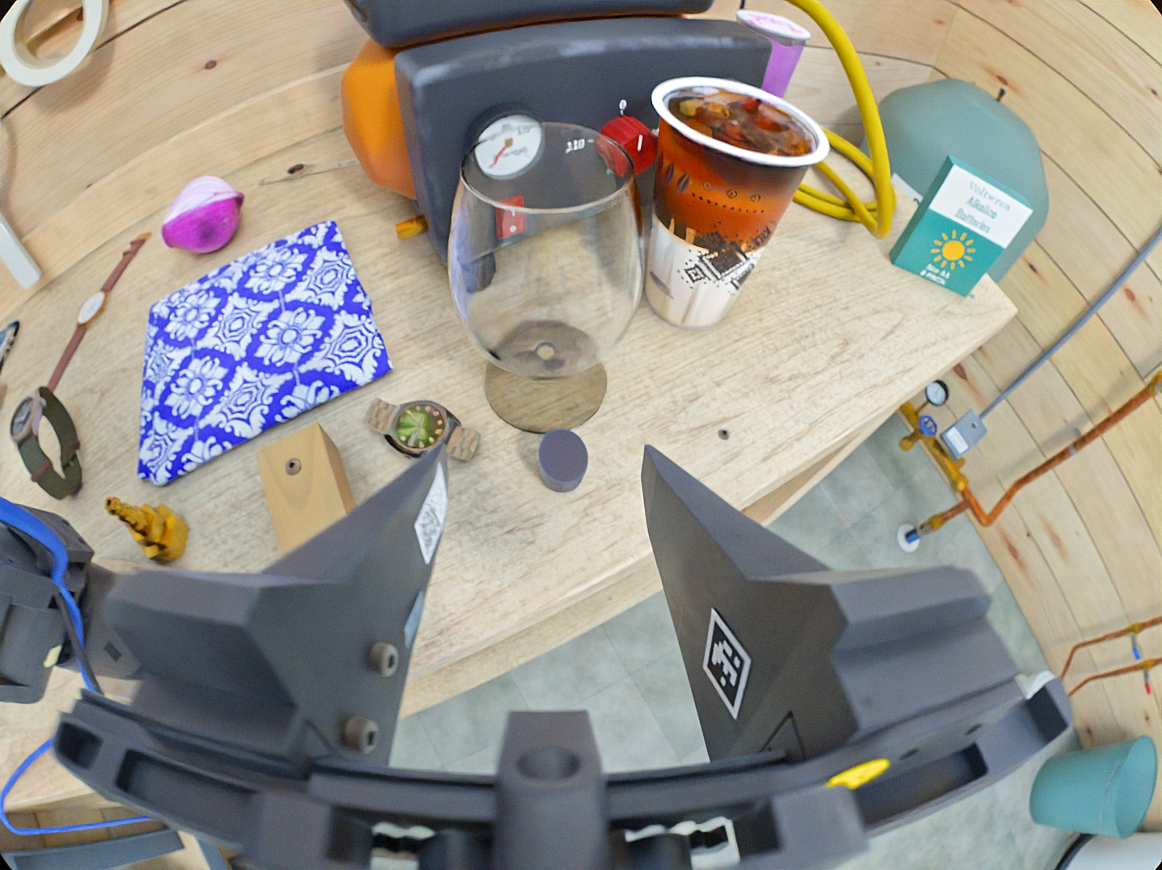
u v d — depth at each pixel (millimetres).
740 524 90
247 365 289
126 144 317
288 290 321
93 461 255
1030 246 794
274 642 50
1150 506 655
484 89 209
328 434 280
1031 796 828
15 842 212
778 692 64
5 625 89
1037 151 527
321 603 63
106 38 213
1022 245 621
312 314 311
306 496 229
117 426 270
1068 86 507
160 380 279
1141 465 667
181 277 339
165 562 230
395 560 90
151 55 263
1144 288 552
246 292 320
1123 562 749
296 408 275
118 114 285
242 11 289
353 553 77
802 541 1208
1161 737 570
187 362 288
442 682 811
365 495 265
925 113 589
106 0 167
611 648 1068
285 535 218
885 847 825
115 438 265
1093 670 856
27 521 61
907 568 60
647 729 986
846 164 474
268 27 321
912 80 804
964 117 545
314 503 227
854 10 590
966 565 1189
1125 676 737
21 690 91
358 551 77
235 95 361
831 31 198
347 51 393
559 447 254
